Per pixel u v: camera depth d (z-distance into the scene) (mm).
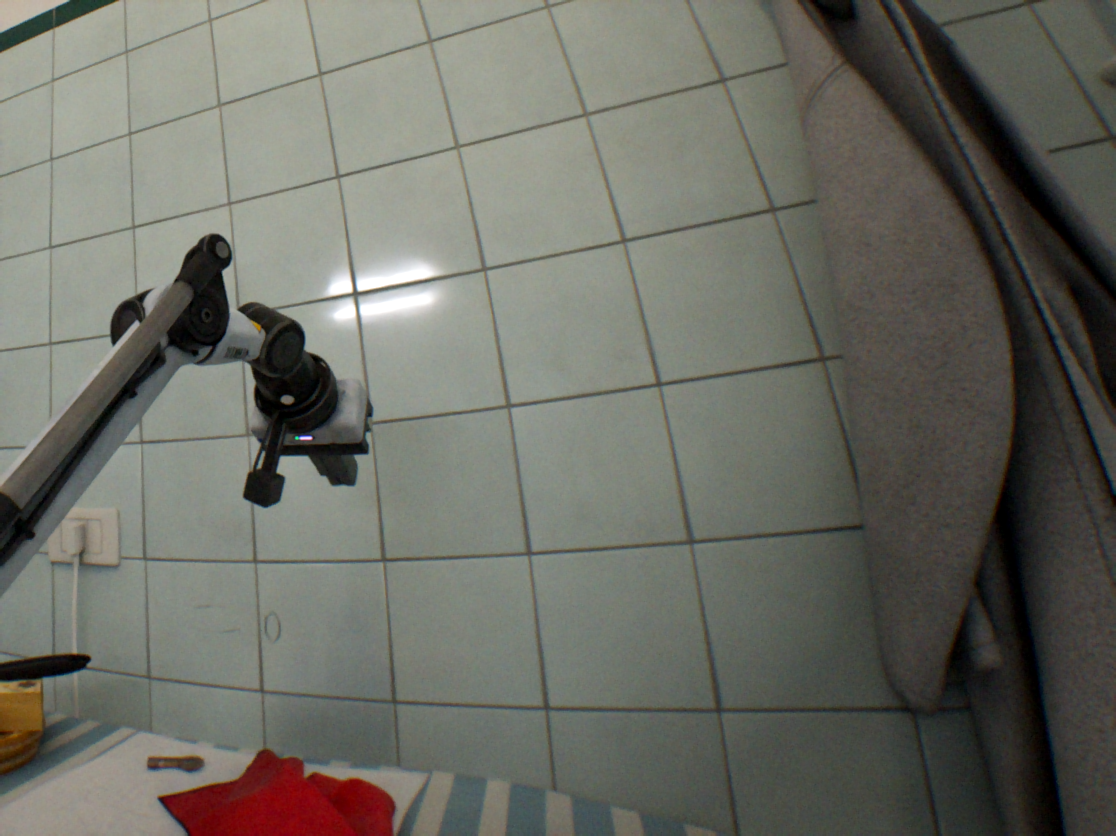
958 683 382
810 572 464
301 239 846
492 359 680
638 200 638
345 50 887
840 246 456
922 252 394
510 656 578
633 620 531
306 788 447
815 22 501
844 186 456
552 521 598
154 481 855
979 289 358
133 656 792
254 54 967
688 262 595
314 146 873
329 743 639
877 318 418
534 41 747
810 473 486
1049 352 325
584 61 707
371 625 660
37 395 999
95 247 1021
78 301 1009
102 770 584
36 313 1046
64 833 467
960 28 496
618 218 647
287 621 709
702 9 644
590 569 565
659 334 593
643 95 661
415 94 815
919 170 407
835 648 437
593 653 540
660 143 639
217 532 788
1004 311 357
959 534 342
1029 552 325
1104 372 344
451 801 470
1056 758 287
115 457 897
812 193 543
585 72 703
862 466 424
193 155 974
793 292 533
